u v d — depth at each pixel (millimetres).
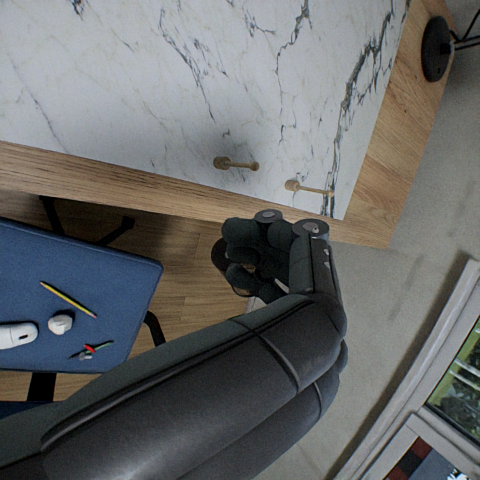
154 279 680
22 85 220
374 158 570
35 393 589
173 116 310
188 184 358
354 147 514
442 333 662
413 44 505
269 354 52
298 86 389
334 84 425
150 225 1075
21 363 561
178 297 1289
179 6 264
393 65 493
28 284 508
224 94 333
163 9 257
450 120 703
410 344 758
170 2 258
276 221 110
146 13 251
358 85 457
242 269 167
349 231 621
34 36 209
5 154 235
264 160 407
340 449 912
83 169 281
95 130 271
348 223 605
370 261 918
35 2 198
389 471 847
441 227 716
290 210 483
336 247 1059
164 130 311
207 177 367
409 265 792
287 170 440
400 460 823
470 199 651
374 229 688
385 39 451
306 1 339
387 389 799
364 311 917
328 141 467
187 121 322
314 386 64
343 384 951
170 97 300
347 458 879
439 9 514
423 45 517
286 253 128
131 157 303
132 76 270
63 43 224
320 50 384
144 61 270
